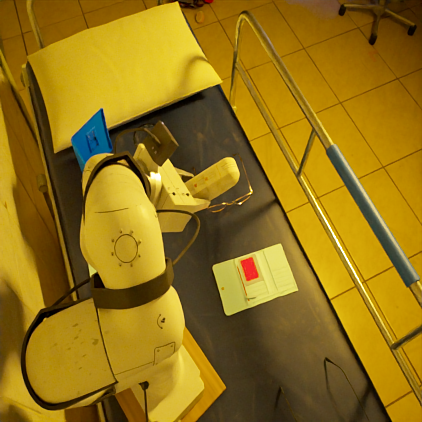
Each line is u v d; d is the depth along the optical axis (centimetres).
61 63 109.3
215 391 81.3
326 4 258.8
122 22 115.9
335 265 181.8
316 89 227.5
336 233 188.7
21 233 96.1
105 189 39.6
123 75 106.2
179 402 73.3
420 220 191.3
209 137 110.3
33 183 133.0
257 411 80.8
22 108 154.0
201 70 110.8
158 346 38.8
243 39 245.5
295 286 91.5
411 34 244.9
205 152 108.1
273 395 82.0
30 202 118.4
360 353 165.1
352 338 167.8
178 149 108.6
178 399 73.6
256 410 80.9
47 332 38.1
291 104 222.9
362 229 189.5
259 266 93.5
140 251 36.3
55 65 109.5
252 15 97.7
